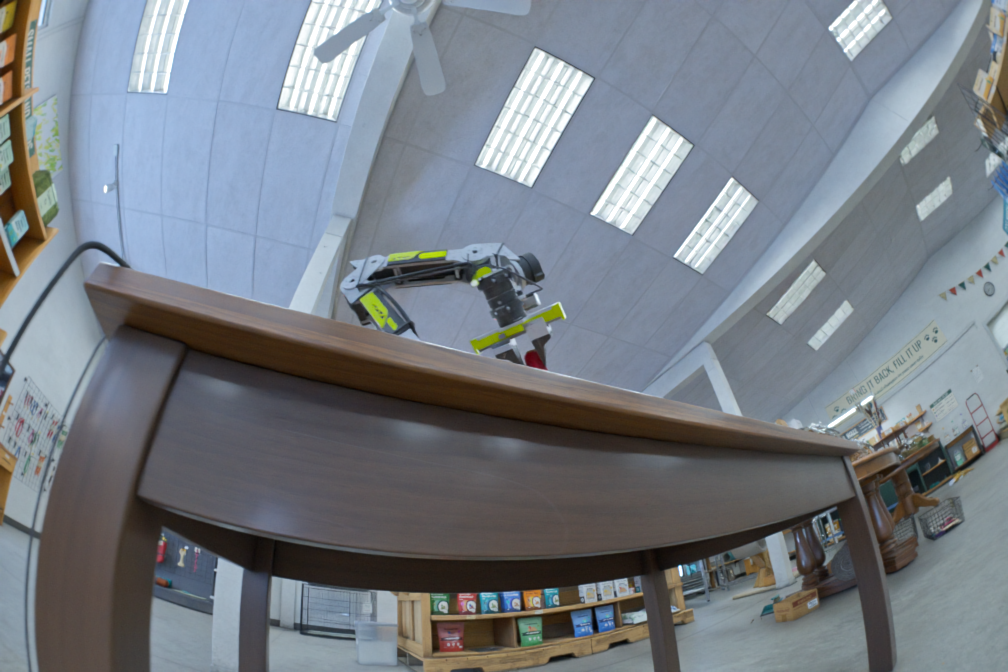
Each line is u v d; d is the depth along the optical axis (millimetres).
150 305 185
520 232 3525
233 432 210
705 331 4734
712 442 446
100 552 106
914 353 4590
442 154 2871
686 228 3671
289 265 3358
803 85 2401
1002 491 695
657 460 388
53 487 101
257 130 2347
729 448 473
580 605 2445
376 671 1750
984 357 2931
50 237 789
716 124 2817
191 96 1900
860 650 544
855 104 2432
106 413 153
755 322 4920
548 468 318
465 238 3494
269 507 196
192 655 996
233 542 524
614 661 1786
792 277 4350
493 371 299
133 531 138
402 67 2032
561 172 3124
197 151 2281
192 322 204
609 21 2131
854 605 1015
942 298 3989
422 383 281
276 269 3357
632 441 388
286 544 815
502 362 310
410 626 2223
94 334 3089
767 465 500
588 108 2702
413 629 2184
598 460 349
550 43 2268
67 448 121
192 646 1155
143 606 129
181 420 193
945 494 2273
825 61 2133
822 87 2372
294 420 240
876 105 2264
